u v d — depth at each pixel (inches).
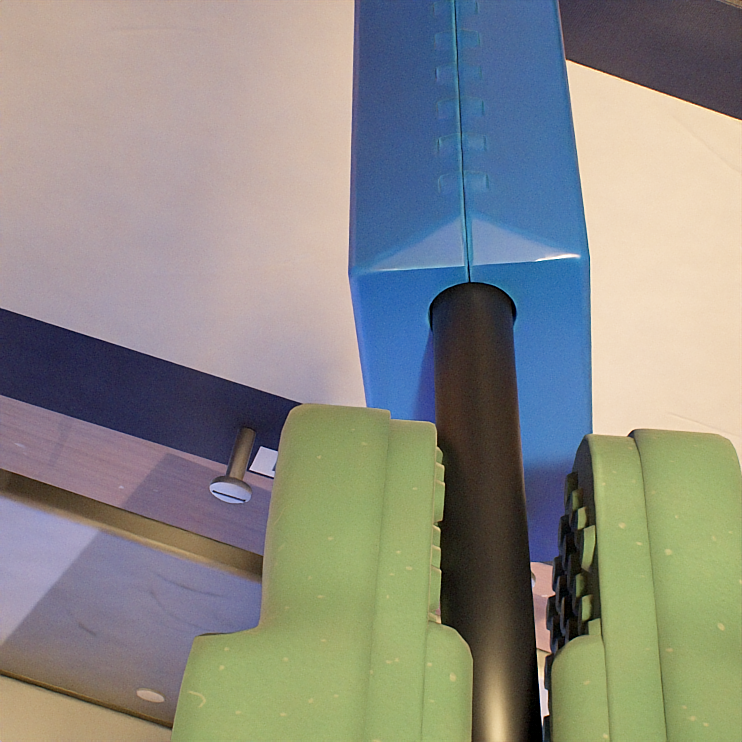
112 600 24.37
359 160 5.89
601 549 4.52
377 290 5.55
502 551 4.79
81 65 14.16
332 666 4.10
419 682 4.13
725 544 4.54
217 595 23.42
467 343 5.36
